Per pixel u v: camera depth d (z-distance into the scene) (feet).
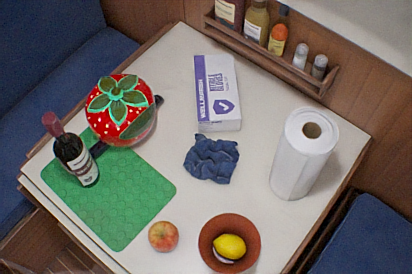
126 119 3.170
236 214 3.101
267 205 3.343
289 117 2.738
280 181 3.122
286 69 3.468
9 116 4.775
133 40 5.359
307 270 4.137
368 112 3.468
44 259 5.213
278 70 3.461
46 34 4.728
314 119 2.729
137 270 3.078
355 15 2.792
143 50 4.106
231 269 2.965
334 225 4.375
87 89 4.959
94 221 3.258
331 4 2.867
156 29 4.865
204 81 3.692
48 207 3.410
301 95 3.882
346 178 3.380
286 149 2.724
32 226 4.446
